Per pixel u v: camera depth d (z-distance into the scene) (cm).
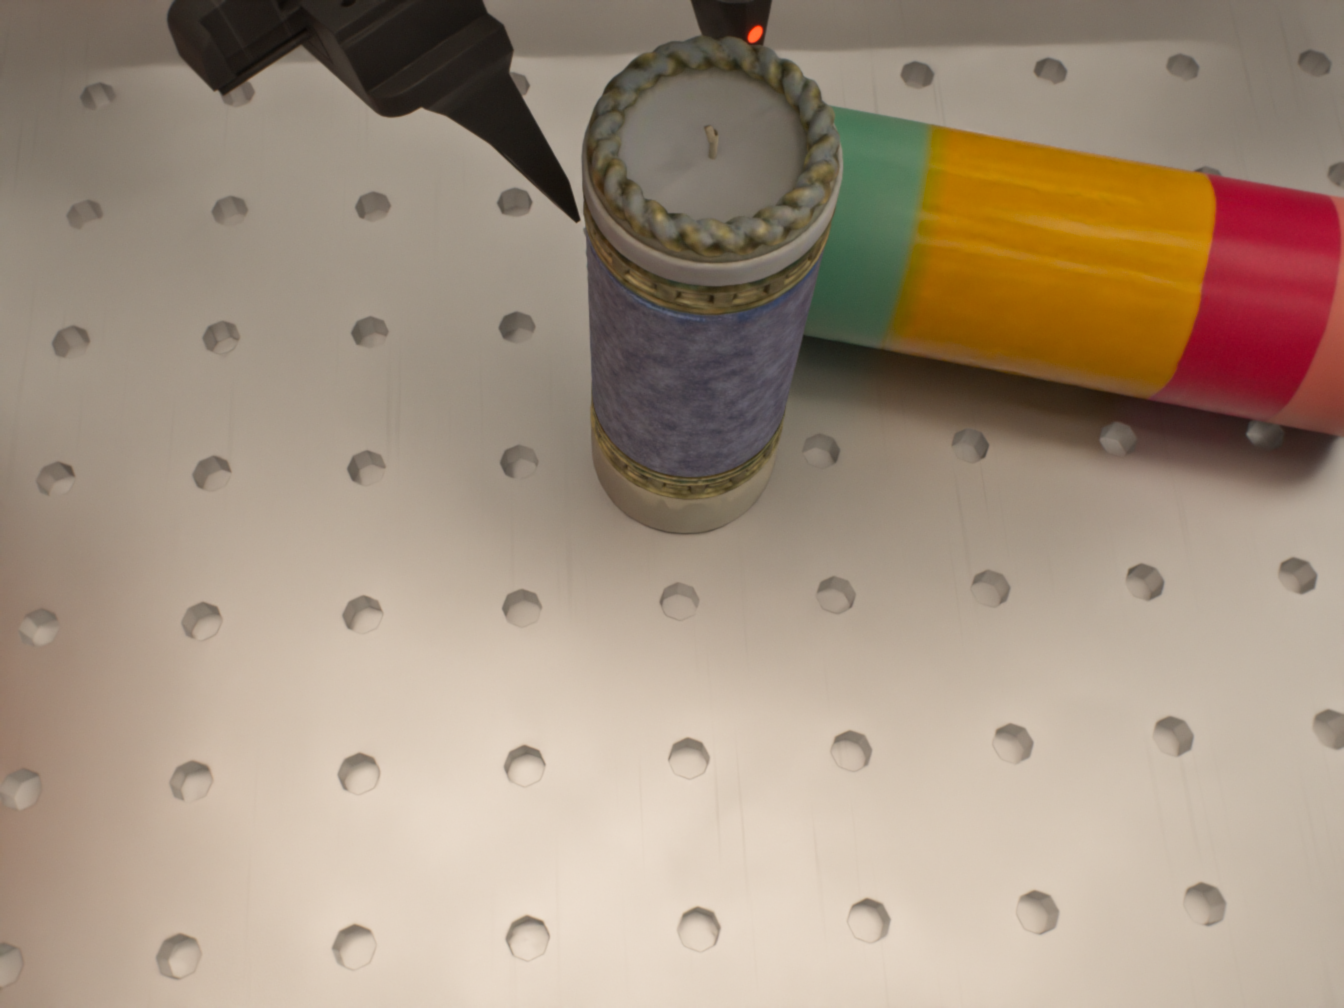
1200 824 44.5
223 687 45.4
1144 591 48.6
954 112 54.2
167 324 50.1
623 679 45.8
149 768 44.4
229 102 54.7
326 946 42.6
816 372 50.0
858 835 44.1
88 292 50.5
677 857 43.8
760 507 48.1
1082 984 42.7
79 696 45.2
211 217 51.7
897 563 47.5
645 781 44.6
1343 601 47.3
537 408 49.2
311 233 51.6
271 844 43.6
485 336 50.2
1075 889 43.7
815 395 49.7
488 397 49.3
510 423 49.0
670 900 43.3
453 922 42.9
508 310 50.6
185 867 43.3
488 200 52.3
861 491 48.4
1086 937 43.2
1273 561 47.8
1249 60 55.4
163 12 55.0
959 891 43.6
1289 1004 42.6
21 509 47.4
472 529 47.6
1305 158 53.8
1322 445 49.4
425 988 42.2
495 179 52.6
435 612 46.5
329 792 44.3
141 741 44.7
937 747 45.2
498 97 30.7
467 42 27.8
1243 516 48.4
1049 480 48.7
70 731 44.8
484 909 43.1
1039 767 45.1
